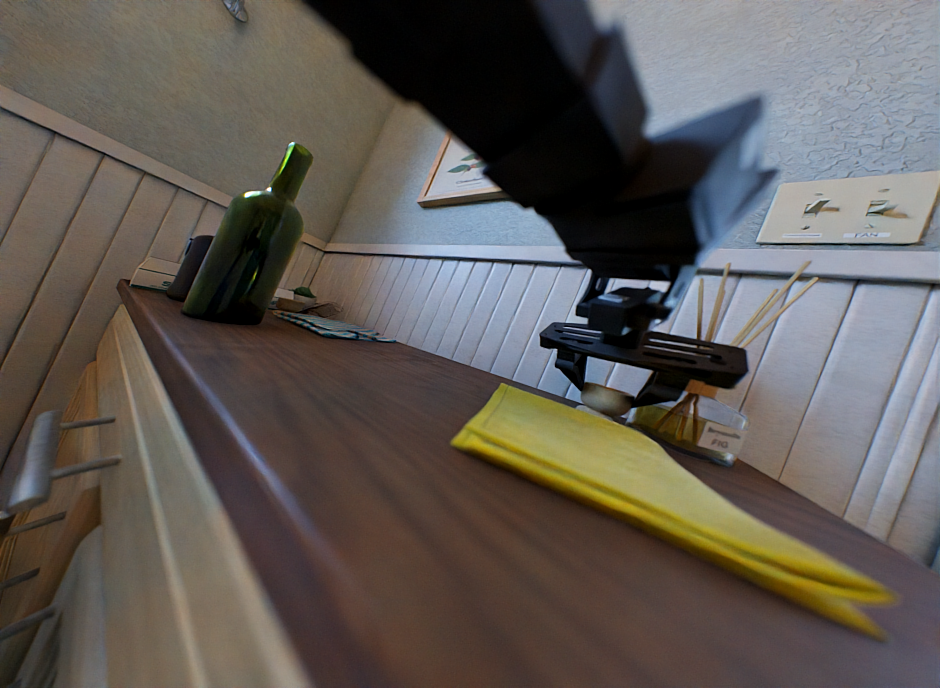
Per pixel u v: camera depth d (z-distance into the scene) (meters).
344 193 0.777
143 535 0.111
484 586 0.053
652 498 0.096
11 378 0.413
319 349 0.248
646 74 0.398
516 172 0.086
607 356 0.190
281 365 0.167
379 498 0.070
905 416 0.210
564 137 0.068
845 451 0.221
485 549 0.062
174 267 0.383
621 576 0.064
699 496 0.111
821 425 0.231
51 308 0.421
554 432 0.151
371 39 0.055
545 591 0.055
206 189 0.516
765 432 0.246
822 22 0.302
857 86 0.273
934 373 0.208
